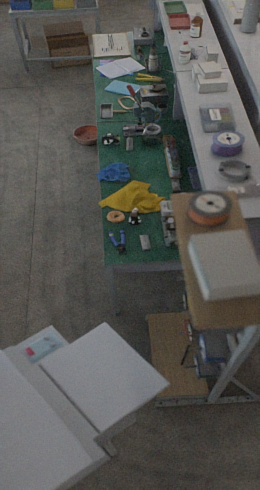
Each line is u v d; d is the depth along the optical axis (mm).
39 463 1637
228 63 3041
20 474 1611
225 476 2379
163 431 2530
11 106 4472
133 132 2978
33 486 1585
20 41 4493
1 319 3001
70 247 3359
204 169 2209
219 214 1602
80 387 1842
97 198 3665
